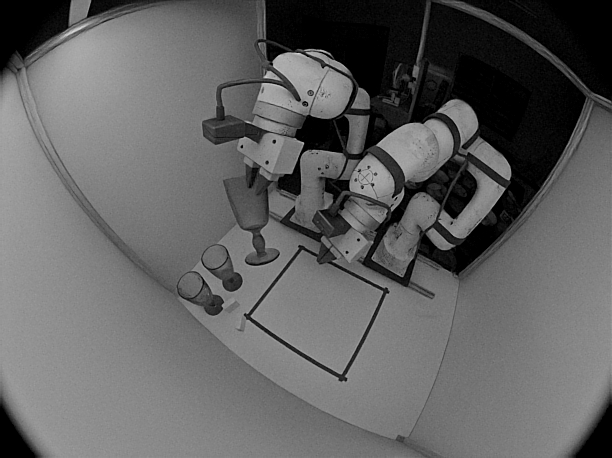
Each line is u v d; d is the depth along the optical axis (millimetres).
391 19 1391
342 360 486
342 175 541
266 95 211
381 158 254
